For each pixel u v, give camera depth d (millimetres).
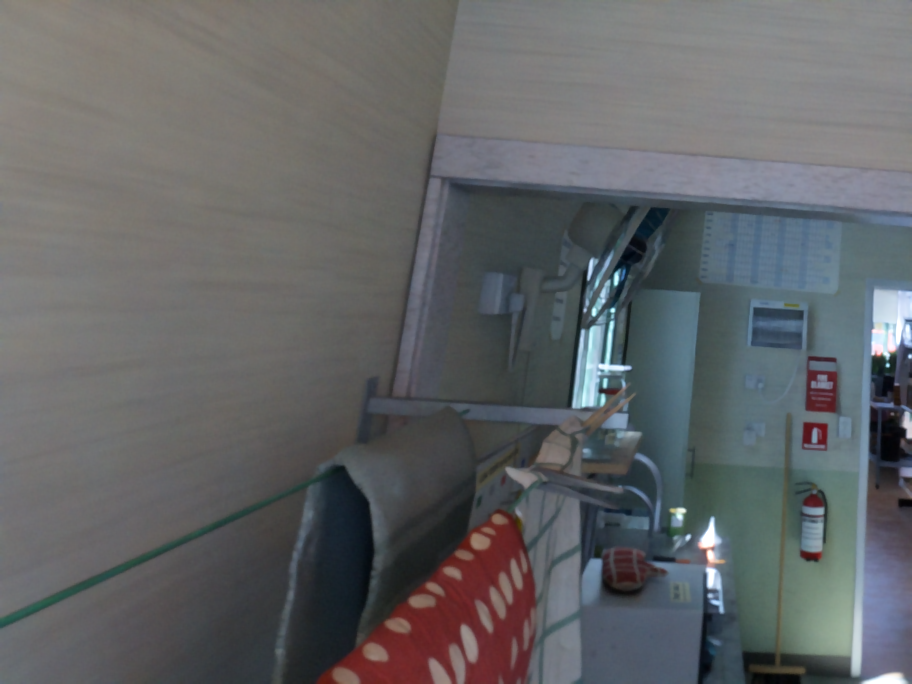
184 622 732
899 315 19737
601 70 1320
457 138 1259
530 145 1264
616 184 1260
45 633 572
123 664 655
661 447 4562
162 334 669
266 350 831
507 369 1882
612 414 998
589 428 1003
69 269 565
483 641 438
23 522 544
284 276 854
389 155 1101
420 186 1227
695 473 5014
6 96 504
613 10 1345
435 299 1242
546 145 1266
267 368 836
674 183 1267
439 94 1275
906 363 9234
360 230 1030
